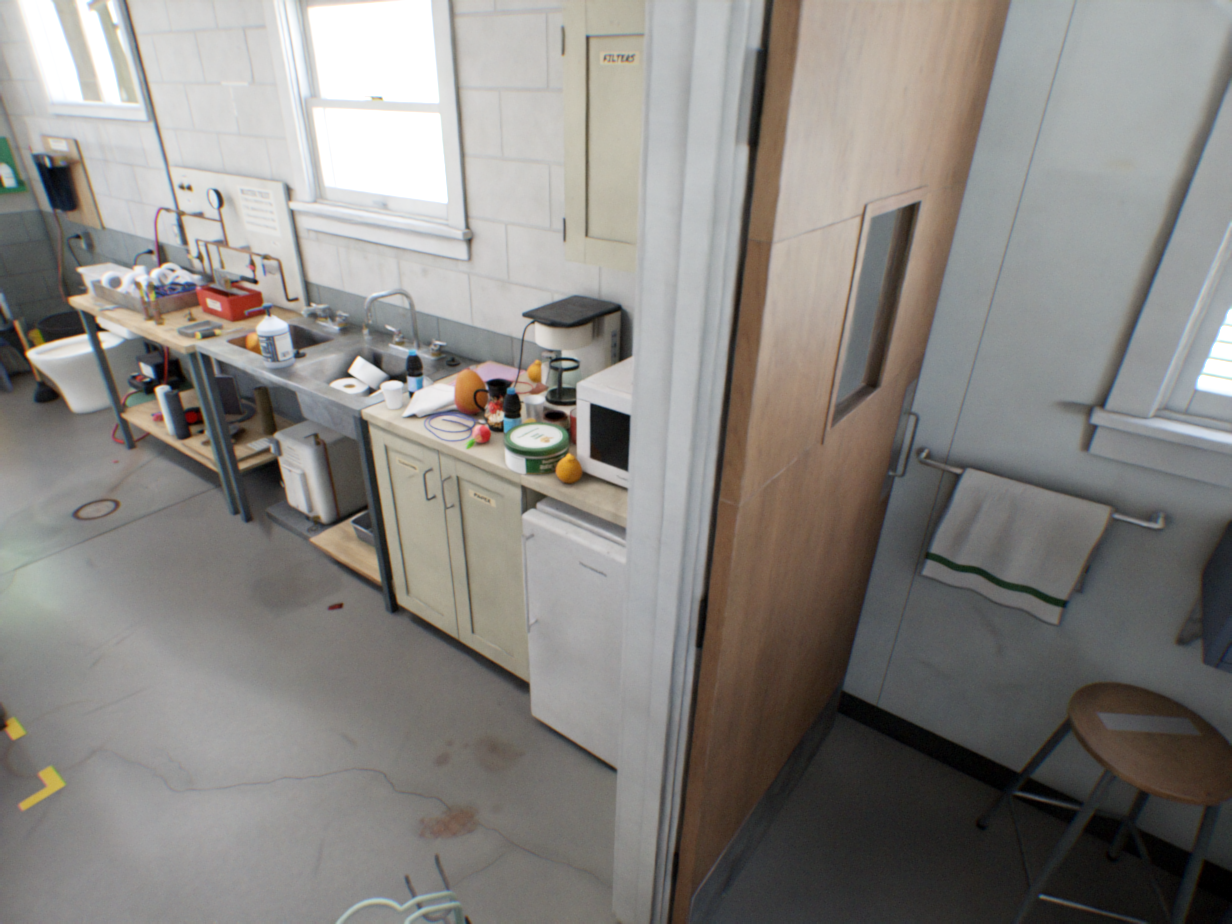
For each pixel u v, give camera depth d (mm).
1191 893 1529
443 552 2358
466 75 2286
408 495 2368
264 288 3495
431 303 2822
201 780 2108
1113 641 1756
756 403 979
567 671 2072
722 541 1096
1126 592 1695
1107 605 1733
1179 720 1566
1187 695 1701
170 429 3630
